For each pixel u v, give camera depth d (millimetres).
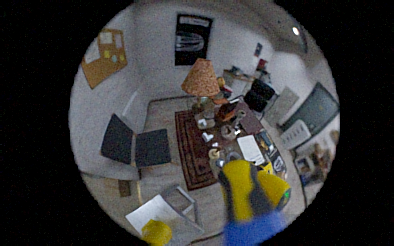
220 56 1502
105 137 270
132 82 919
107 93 394
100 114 312
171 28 742
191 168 1034
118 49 343
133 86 969
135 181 663
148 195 595
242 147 588
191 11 532
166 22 604
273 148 594
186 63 1447
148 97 1738
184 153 1178
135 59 849
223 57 1535
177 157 1117
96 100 250
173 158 1092
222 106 735
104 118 367
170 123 1531
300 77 937
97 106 269
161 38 839
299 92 1117
